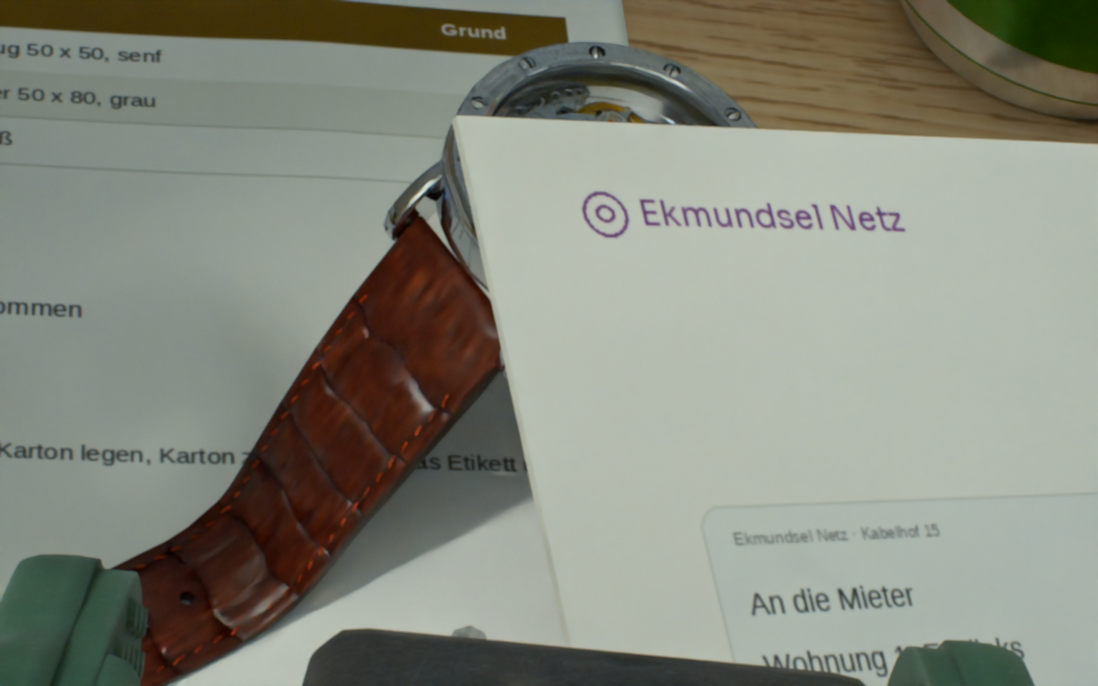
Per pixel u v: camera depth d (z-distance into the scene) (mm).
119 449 363
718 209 327
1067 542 329
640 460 306
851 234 335
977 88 436
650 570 300
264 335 379
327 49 412
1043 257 348
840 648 307
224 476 363
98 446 362
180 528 357
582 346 309
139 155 393
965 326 337
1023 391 337
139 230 385
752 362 319
